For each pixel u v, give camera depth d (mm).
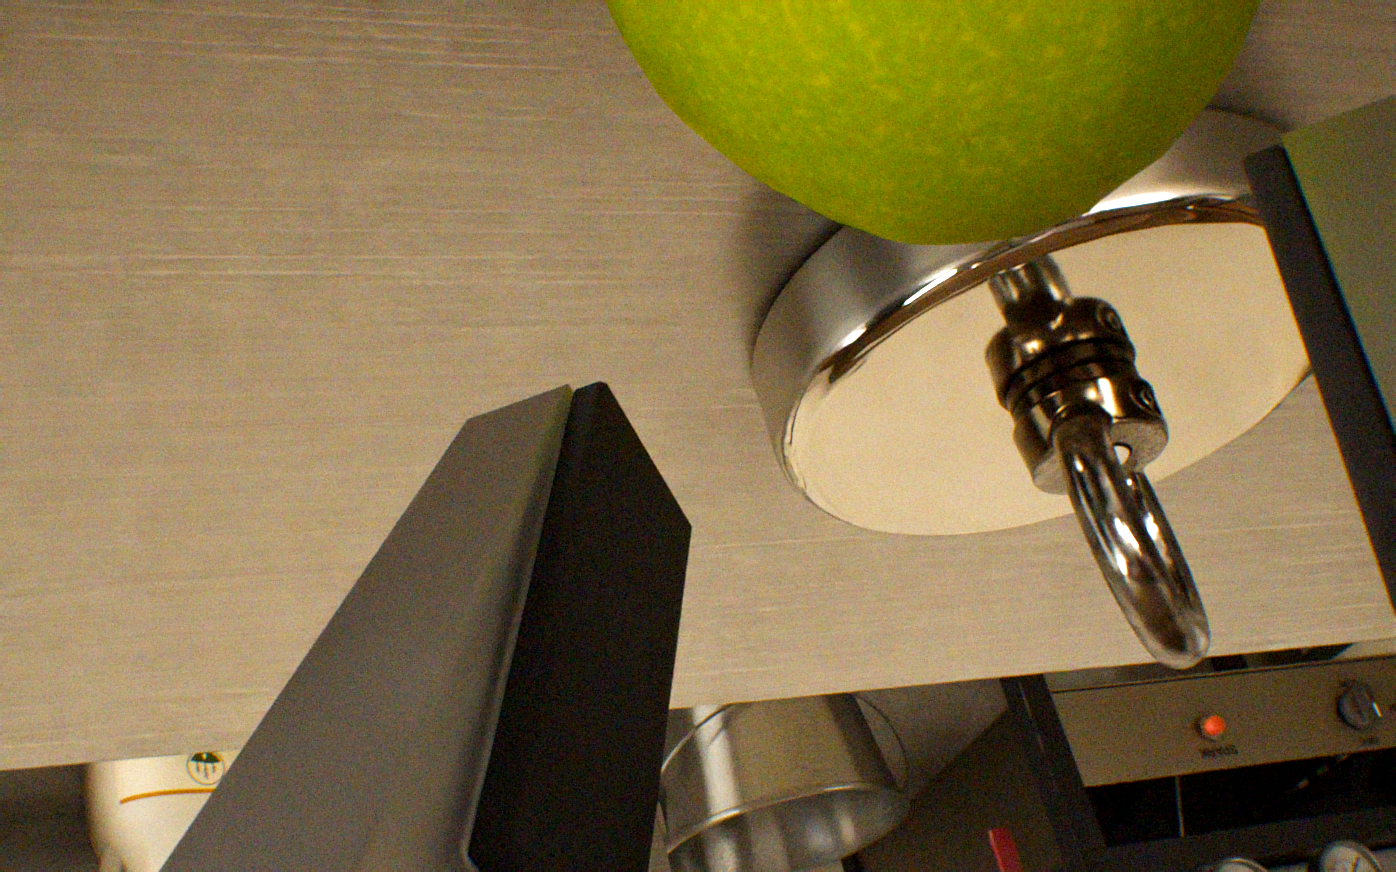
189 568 297
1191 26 140
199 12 196
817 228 257
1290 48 247
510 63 214
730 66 145
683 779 1806
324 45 205
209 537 290
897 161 145
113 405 254
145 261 229
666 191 242
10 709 325
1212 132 249
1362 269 71
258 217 227
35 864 2019
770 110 146
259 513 287
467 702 76
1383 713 1957
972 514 305
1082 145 145
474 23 207
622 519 92
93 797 1689
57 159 210
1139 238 244
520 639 81
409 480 290
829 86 140
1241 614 430
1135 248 246
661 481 99
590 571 87
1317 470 369
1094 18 135
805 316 260
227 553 296
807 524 336
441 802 71
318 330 250
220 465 273
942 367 261
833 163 149
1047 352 264
